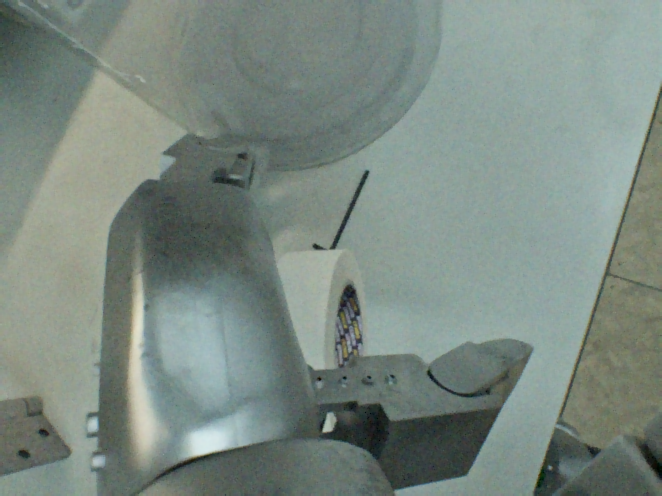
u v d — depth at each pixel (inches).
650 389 40.84
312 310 8.98
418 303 13.00
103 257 16.12
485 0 14.49
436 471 4.61
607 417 41.24
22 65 19.42
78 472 14.58
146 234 3.68
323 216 14.31
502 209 12.96
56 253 16.71
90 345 15.48
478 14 14.45
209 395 2.95
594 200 12.38
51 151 17.87
